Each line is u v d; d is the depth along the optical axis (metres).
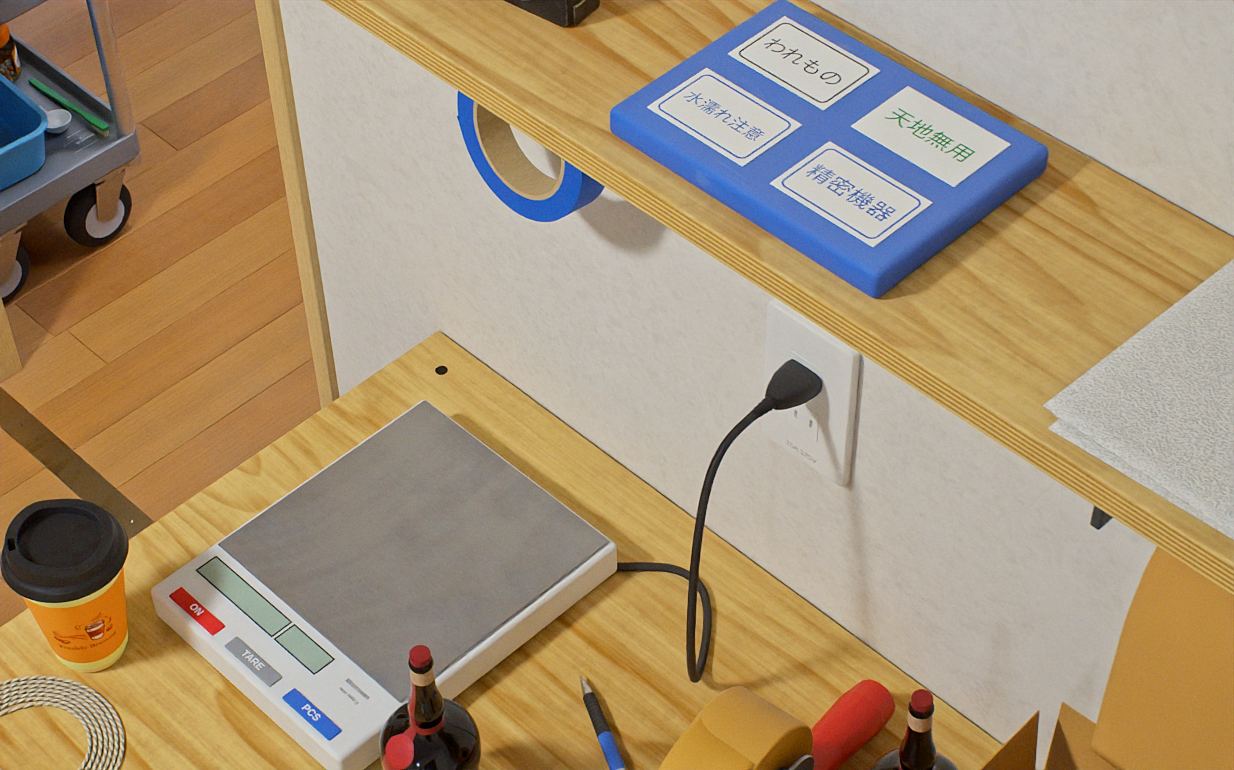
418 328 1.789
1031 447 1.013
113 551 1.472
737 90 1.149
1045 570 1.353
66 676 1.540
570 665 1.537
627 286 1.526
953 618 1.453
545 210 1.427
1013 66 1.144
